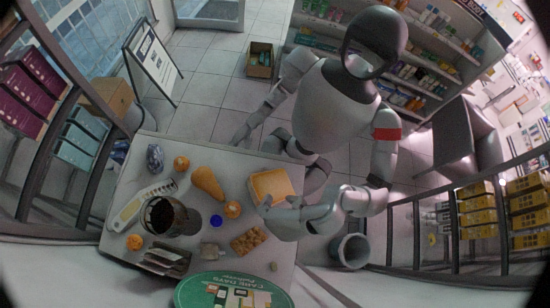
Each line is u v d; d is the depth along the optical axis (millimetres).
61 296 157
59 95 331
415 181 1640
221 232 505
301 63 446
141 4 1419
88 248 428
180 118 1581
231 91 1755
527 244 274
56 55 264
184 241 480
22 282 118
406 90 1647
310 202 1441
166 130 1520
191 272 449
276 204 541
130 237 419
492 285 335
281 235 375
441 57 1383
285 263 492
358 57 373
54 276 193
